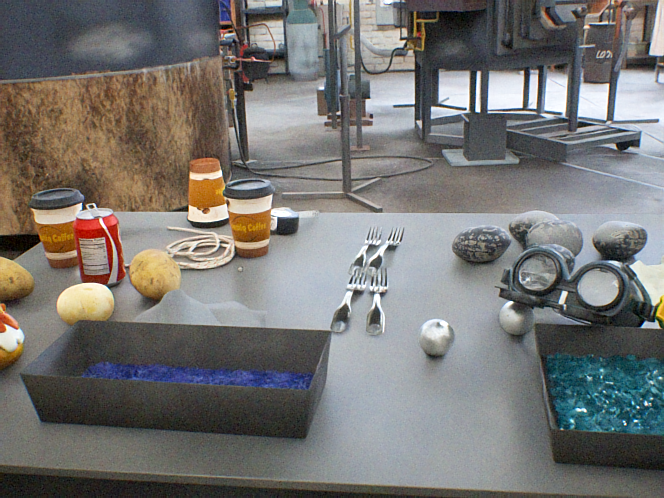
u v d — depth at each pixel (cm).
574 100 486.0
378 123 622.0
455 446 70.6
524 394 78.9
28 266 120.9
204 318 95.2
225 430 73.4
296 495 68.0
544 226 112.3
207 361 84.5
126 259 122.5
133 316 101.0
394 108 692.7
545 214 120.2
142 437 73.6
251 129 614.9
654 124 581.8
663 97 707.2
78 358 85.0
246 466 68.7
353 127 608.5
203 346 84.2
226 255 121.1
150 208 347.0
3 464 70.1
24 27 300.7
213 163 134.6
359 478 66.5
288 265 117.5
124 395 73.3
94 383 73.2
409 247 123.6
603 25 792.6
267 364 83.4
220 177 136.2
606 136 476.7
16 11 298.1
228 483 67.5
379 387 81.3
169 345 84.9
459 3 459.6
